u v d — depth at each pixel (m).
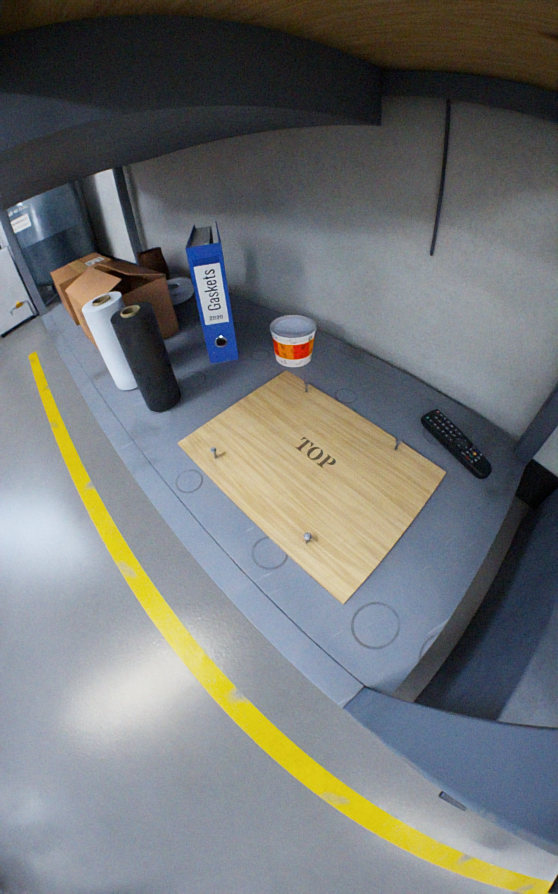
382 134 0.418
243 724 0.421
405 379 0.730
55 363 1.265
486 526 0.465
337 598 0.416
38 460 0.876
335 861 0.191
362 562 0.448
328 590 0.426
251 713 0.436
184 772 0.349
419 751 0.110
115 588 0.611
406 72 0.255
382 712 0.209
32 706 0.399
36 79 0.094
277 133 0.567
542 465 0.571
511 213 0.355
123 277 1.003
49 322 1.188
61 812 0.226
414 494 0.516
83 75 0.117
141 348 0.572
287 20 0.138
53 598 0.585
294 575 0.454
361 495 0.526
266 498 0.537
